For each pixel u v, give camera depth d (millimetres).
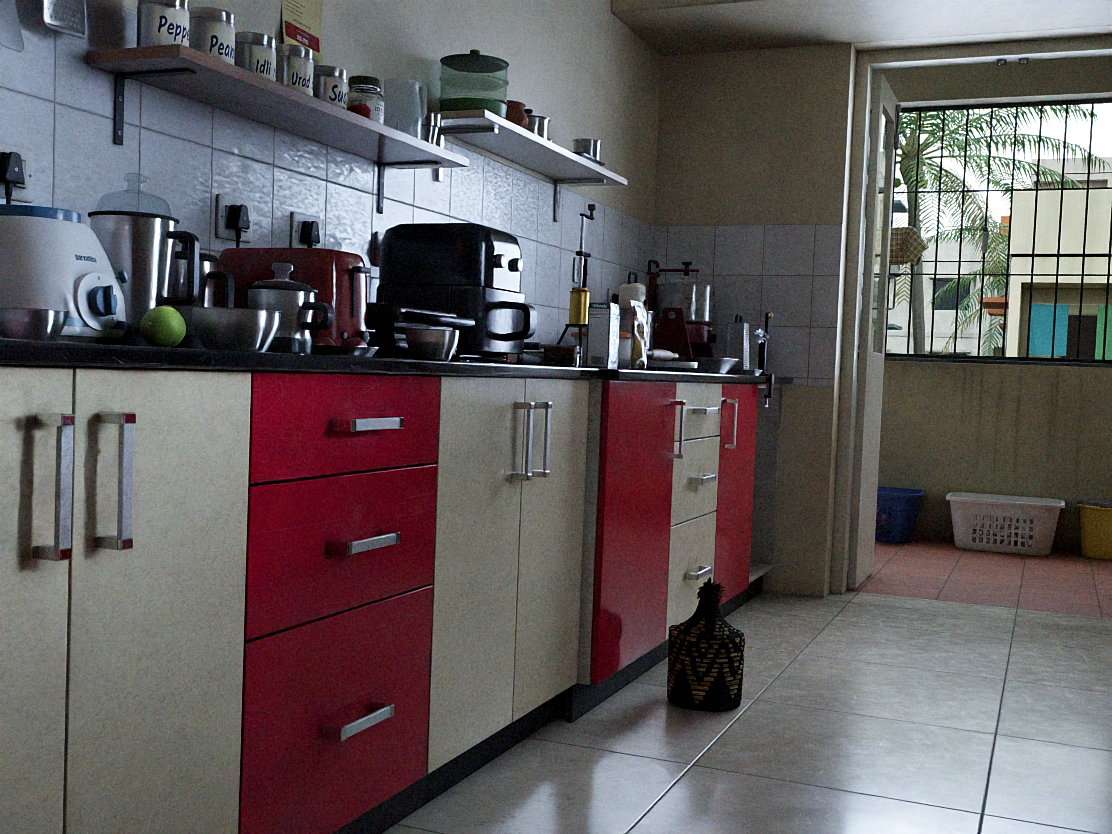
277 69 2369
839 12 4223
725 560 3960
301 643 1795
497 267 2678
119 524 1381
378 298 2735
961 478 6602
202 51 2135
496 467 2396
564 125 3994
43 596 1327
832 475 4725
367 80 2625
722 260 4812
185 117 2272
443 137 3187
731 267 4798
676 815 2318
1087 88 6238
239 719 1666
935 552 6109
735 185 4789
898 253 6530
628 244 4631
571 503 2784
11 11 1847
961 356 6643
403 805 2239
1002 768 2684
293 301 1856
